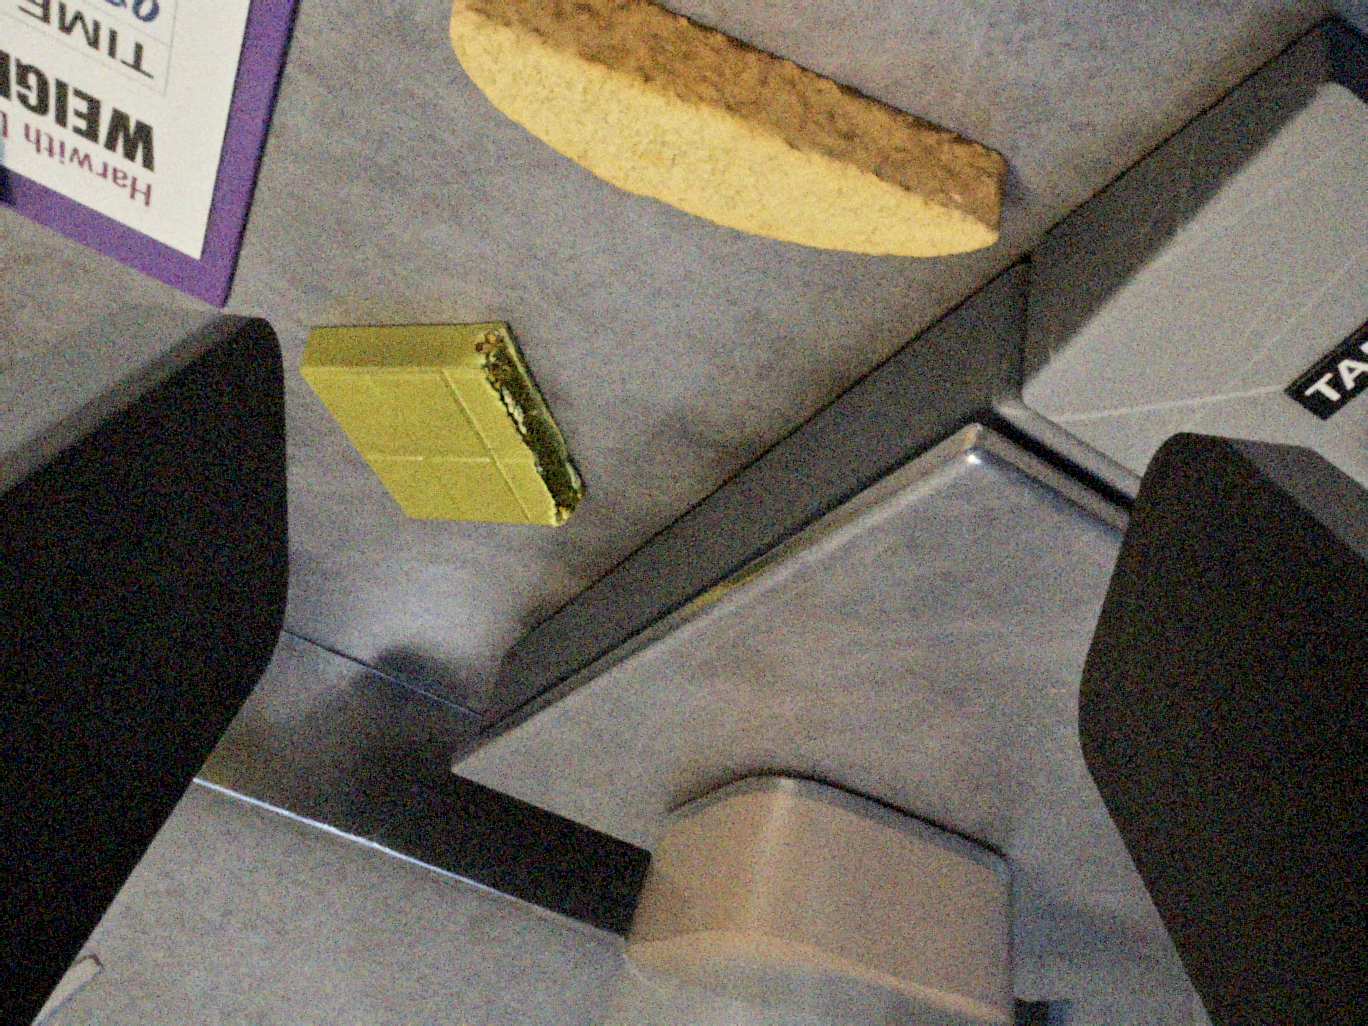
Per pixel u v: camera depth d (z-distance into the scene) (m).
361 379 0.334
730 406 0.333
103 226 0.323
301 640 0.553
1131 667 0.067
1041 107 0.231
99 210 0.315
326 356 0.337
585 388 0.341
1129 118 0.228
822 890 0.361
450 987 0.549
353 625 0.528
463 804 0.564
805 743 0.362
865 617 0.287
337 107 0.272
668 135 0.226
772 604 0.292
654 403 0.339
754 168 0.228
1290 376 0.224
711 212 0.240
